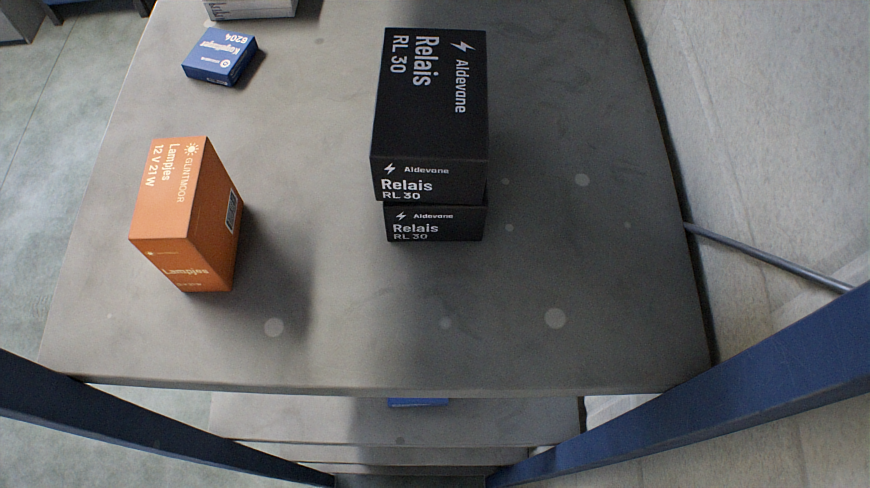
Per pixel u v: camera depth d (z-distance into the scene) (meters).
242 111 0.452
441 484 1.480
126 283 0.382
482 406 0.699
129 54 2.205
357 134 0.440
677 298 0.380
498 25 0.498
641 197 0.416
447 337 0.367
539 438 0.681
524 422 0.690
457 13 0.505
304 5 0.510
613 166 0.429
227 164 0.428
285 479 0.998
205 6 0.483
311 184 0.419
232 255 0.383
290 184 0.419
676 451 0.427
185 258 0.328
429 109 0.325
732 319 0.351
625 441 0.437
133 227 0.307
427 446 0.689
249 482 1.473
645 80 0.471
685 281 0.386
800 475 0.271
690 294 0.381
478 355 0.362
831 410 0.247
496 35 0.492
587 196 0.416
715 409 0.293
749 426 0.300
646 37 0.497
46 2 2.156
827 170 0.254
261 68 0.473
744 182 0.337
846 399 0.237
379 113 0.323
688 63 0.411
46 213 1.854
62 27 2.302
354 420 0.690
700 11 0.384
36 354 1.620
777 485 0.287
